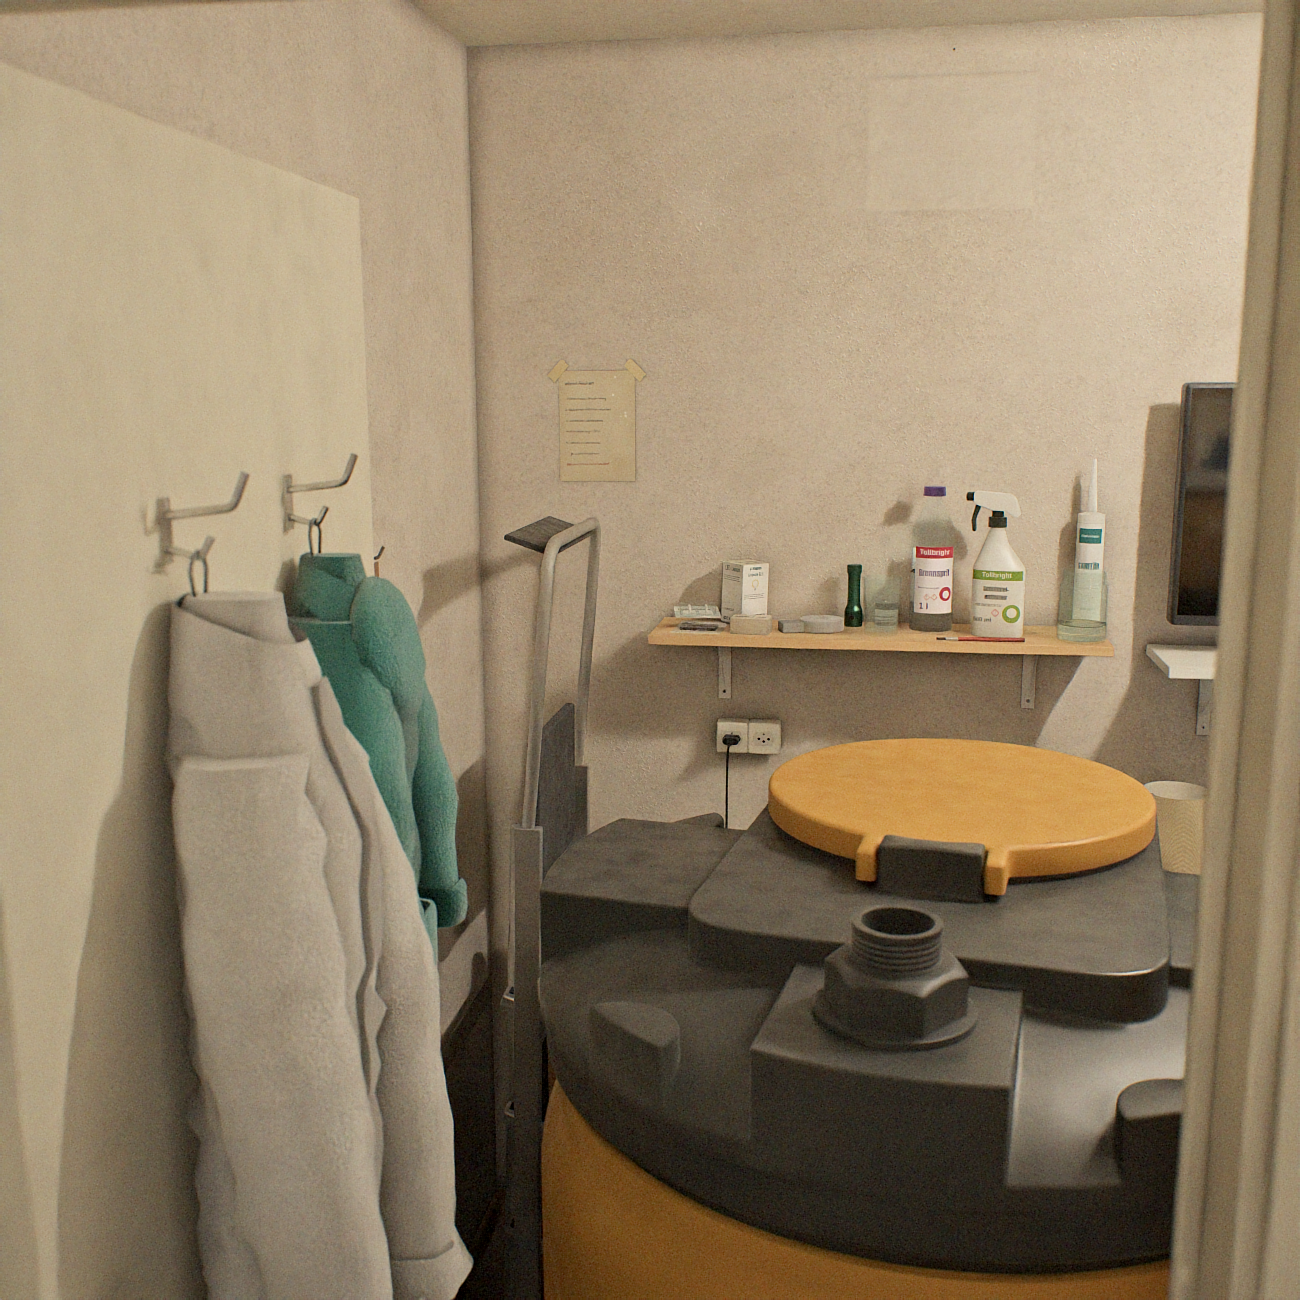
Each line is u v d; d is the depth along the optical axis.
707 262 2.615
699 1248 1.392
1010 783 1.870
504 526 2.773
